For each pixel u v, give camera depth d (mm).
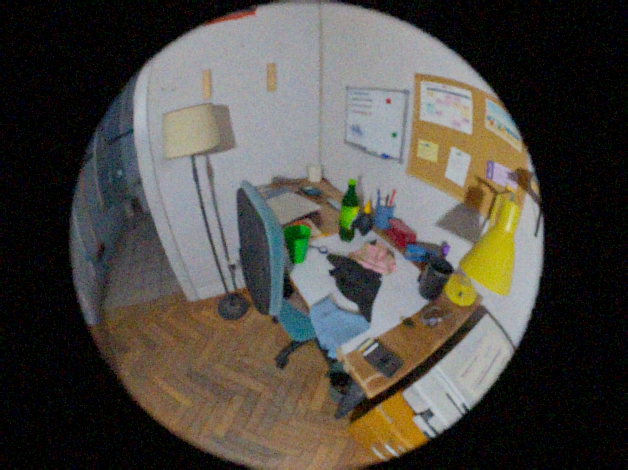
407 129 707
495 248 252
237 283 1560
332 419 836
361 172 1038
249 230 636
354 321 523
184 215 1149
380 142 838
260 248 557
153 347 1089
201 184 1111
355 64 791
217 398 899
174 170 996
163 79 689
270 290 596
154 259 1818
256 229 563
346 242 804
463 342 430
